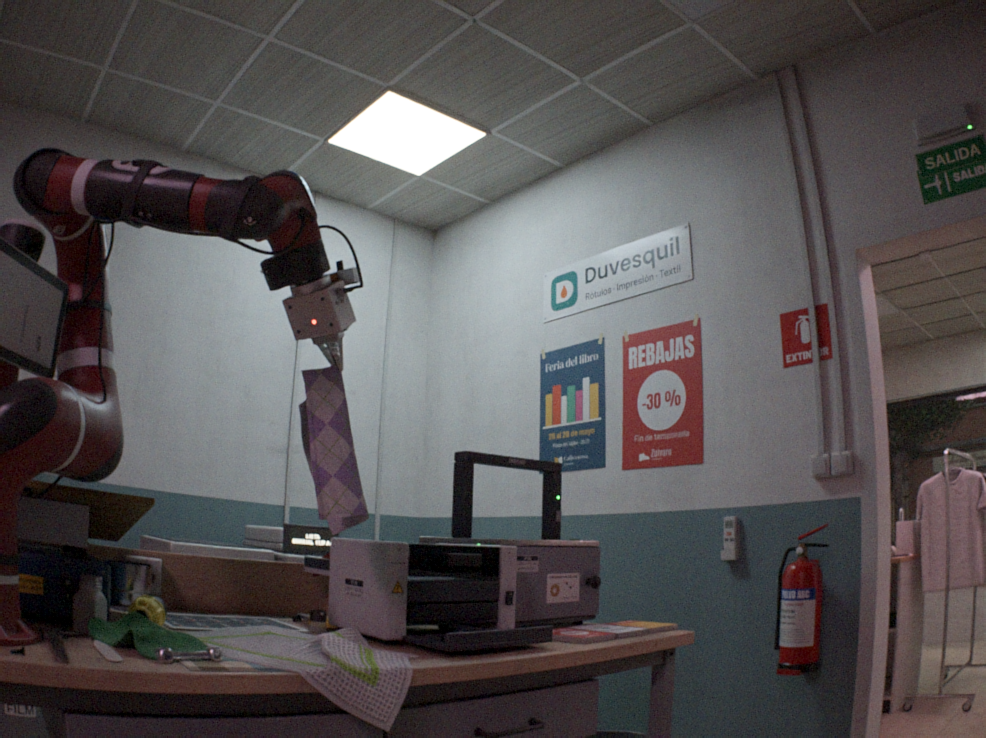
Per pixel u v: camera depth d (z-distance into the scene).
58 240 1.076
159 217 0.939
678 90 2.950
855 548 2.163
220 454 3.409
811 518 2.323
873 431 2.192
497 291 3.940
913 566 3.629
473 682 1.149
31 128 2.931
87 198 0.925
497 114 3.234
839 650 2.111
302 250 1.082
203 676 0.829
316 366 3.856
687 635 1.494
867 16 2.266
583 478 3.212
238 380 3.542
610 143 3.439
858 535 2.165
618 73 2.868
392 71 2.910
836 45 2.480
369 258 4.198
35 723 1.965
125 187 0.921
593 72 2.871
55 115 3.024
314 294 1.109
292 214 1.026
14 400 0.793
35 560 0.966
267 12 2.483
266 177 1.049
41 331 0.950
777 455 2.484
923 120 2.129
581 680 1.354
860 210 2.359
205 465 3.346
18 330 0.887
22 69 2.613
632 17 2.499
